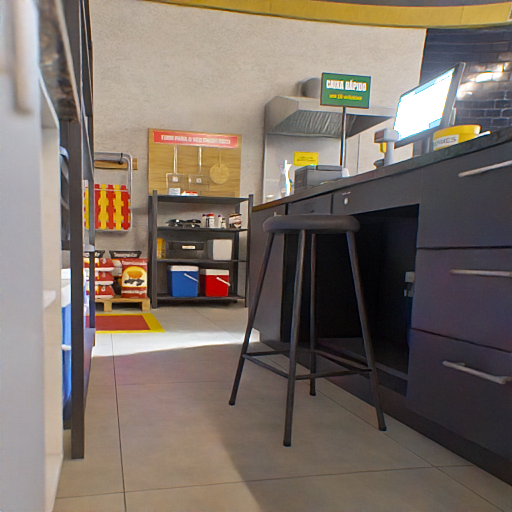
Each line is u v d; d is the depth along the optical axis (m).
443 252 1.245
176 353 2.523
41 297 0.531
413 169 1.392
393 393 1.578
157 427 1.457
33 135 0.479
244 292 5.200
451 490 1.114
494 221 1.092
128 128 4.764
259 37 4.937
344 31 5.116
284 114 4.493
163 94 4.799
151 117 4.799
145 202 4.875
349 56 5.157
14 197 0.375
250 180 5.079
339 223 1.365
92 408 1.624
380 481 1.141
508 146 1.067
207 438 1.378
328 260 2.388
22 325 0.408
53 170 0.947
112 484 1.100
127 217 4.656
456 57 5.403
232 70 4.916
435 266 1.274
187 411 1.607
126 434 1.399
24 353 0.418
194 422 1.505
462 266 1.181
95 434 1.396
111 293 4.248
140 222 4.886
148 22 4.698
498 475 1.188
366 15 5.091
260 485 1.107
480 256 1.128
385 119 4.528
